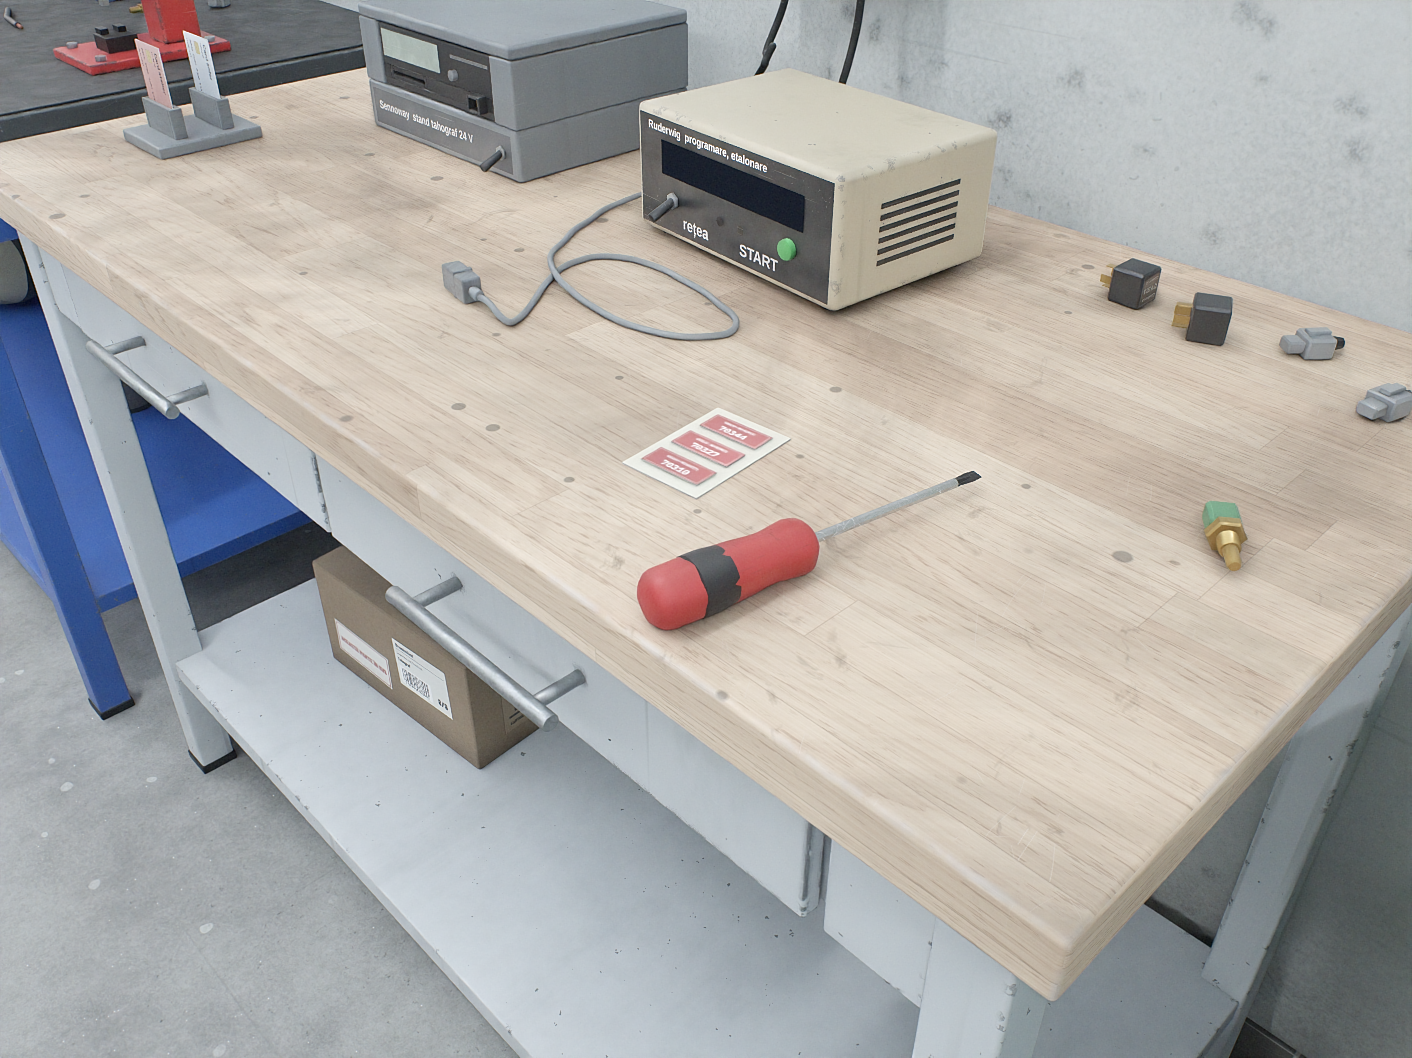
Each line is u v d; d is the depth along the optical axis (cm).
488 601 78.3
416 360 85.0
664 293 94.3
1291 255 93.9
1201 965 120.7
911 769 53.0
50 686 183.7
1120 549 66.4
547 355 85.6
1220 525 65.3
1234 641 60.1
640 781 72.8
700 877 129.6
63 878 154.2
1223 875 123.5
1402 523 68.5
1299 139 90.1
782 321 90.2
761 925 124.6
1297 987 122.3
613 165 119.4
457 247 102.0
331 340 87.6
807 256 89.5
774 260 92.7
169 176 116.8
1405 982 112.7
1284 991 123.7
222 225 106.2
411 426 77.5
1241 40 90.3
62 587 164.7
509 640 78.4
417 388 81.6
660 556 65.9
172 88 145.0
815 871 63.8
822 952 121.9
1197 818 52.0
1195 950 122.1
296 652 159.7
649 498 70.6
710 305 92.5
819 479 72.3
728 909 126.2
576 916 125.5
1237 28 90.2
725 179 93.6
